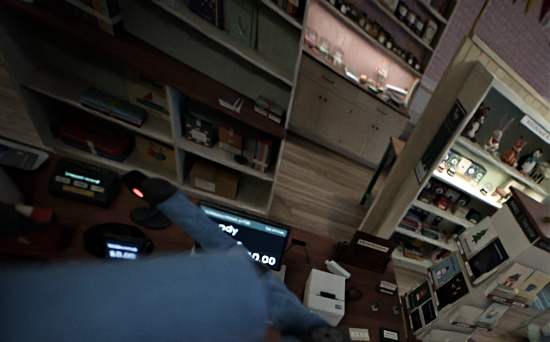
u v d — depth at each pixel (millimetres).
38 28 1630
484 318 1419
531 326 3429
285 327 577
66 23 1443
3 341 179
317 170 3391
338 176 3558
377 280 1401
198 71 1795
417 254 3108
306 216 2797
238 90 1896
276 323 605
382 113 3513
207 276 257
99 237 834
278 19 1656
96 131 1906
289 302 610
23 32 1564
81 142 1855
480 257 1217
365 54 3382
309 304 970
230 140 2014
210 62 1774
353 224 3119
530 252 1079
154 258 252
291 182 2994
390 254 1348
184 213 655
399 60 3302
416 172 2391
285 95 1947
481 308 1406
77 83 1752
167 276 239
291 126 3582
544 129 2008
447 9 3164
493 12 3268
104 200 912
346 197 3367
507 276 1143
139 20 1624
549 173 2409
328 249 1351
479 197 2430
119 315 211
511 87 2061
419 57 3471
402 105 3691
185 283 243
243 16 1613
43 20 1394
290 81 1738
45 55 1706
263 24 1666
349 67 3302
